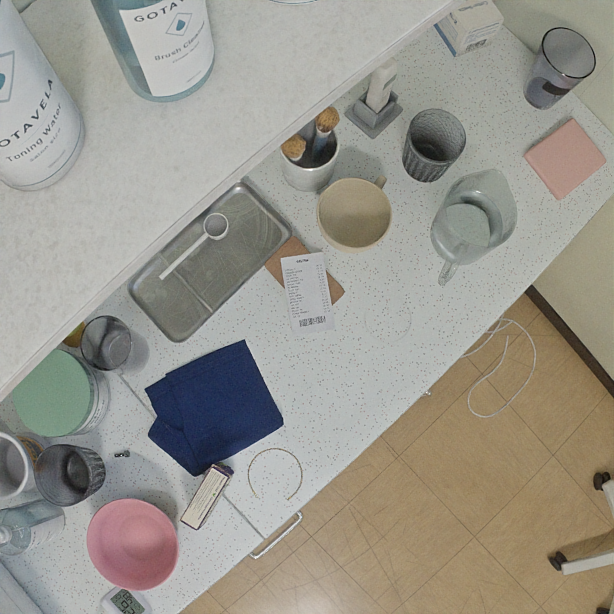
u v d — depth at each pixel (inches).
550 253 38.20
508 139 39.30
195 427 35.73
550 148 38.63
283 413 36.37
